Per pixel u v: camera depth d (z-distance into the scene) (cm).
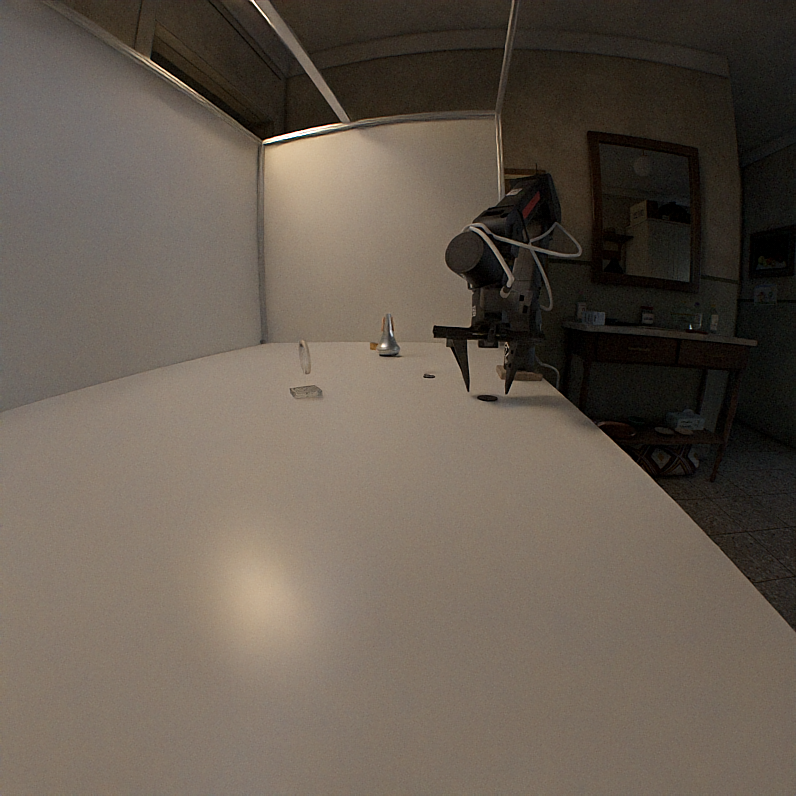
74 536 15.3
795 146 125.9
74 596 11.2
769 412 184.5
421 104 147.9
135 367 74.6
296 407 44.2
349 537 18.4
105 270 62.1
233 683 9.1
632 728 6.6
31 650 7.8
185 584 13.6
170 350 87.0
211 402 46.9
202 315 99.7
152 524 17.9
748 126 138.6
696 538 14.8
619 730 6.7
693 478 143.2
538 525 18.6
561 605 12.5
